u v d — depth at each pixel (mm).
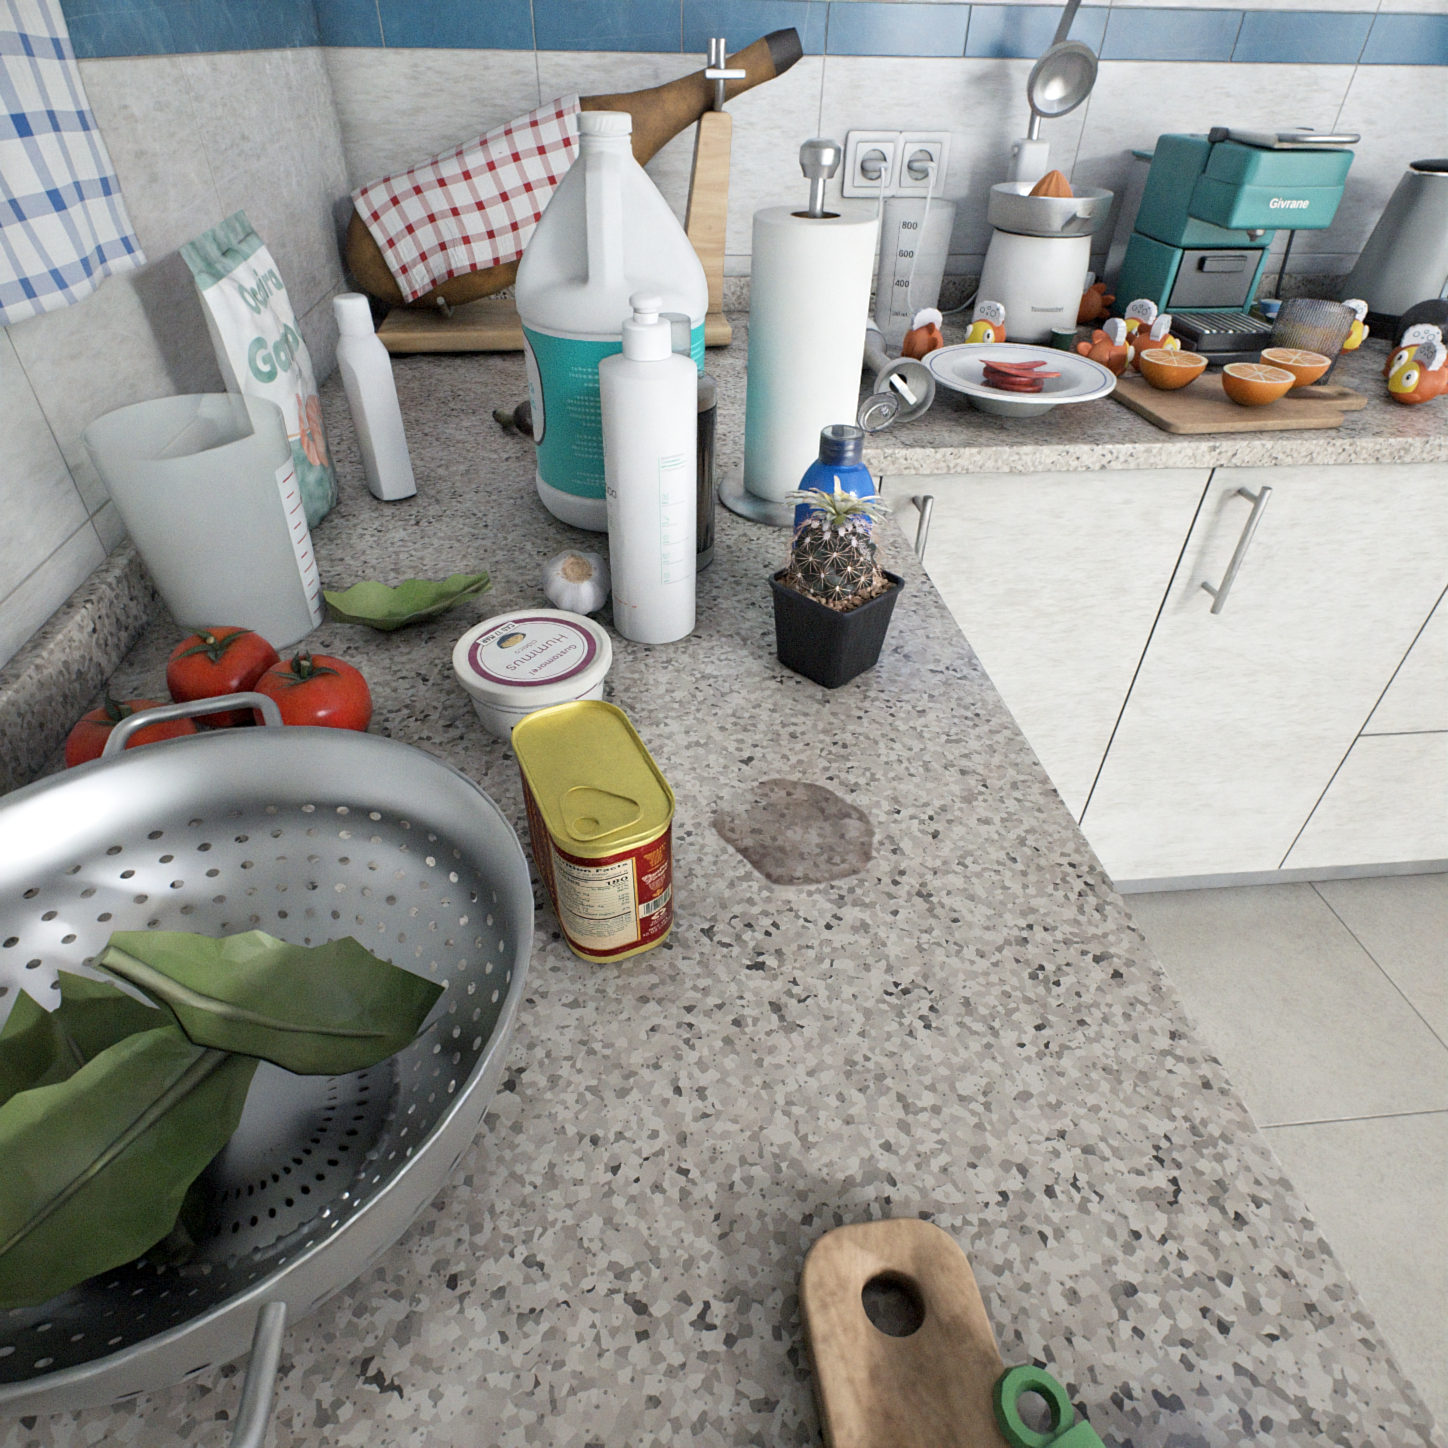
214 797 382
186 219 773
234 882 392
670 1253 322
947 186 1350
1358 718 1326
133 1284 293
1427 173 1236
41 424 567
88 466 615
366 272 1174
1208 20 1254
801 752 548
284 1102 348
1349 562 1150
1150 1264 321
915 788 523
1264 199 1090
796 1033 393
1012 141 1322
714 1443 278
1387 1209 1207
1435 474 1082
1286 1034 1418
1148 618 1174
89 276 513
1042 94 1203
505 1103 366
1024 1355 298
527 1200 335
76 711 560
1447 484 1092
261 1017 327
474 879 365
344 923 393
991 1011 404
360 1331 301
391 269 1154
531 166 1107
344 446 936
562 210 670
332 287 1164
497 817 338
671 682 605
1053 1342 301
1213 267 1215
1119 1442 280
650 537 589
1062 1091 374
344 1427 280
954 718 577
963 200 1364
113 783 361
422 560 738
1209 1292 314
